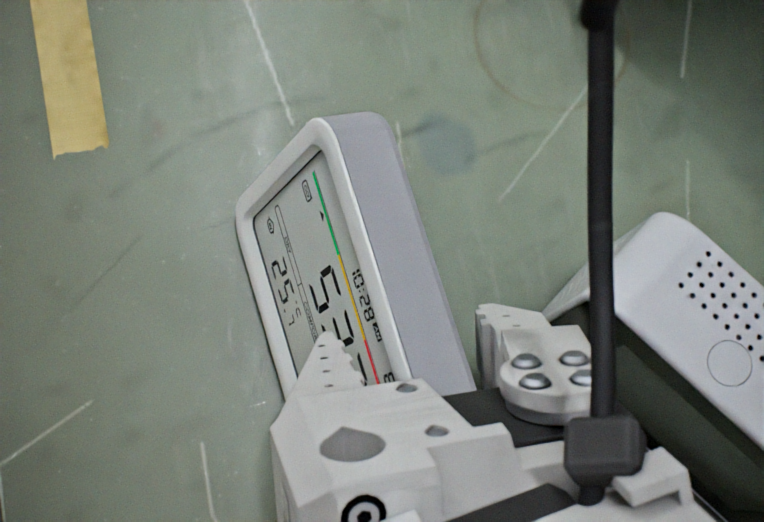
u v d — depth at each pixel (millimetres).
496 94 359
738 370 262
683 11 372
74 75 347
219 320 335
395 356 257
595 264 173
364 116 274
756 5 376
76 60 348
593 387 171
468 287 344
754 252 356
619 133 360
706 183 359
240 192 344
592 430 168
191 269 337
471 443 192
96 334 330
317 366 250
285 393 321
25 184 338
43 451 321
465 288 344
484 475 189
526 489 189
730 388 261
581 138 359
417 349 257
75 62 348
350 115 274
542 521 170
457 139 355
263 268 322
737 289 266
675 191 358
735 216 358
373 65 358
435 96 357
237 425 328
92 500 320
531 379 204
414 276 262
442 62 360
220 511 322
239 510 323
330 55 357
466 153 354
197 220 341
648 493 162
